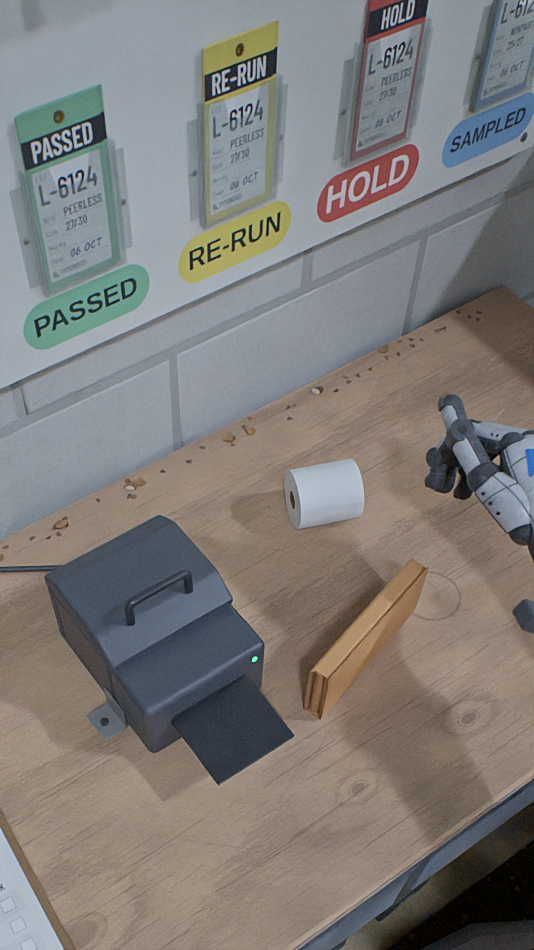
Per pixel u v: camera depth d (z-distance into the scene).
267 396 1.228
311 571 1.069
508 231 1.273
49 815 0.920
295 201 0.980
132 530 0.949
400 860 0.895
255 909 0.872
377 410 1.199
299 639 1.023
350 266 1.135
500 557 1.079
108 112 0.781
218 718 0.904
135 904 0.875
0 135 0.742
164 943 0.856
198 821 0.916
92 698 0.986
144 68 0.771
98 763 0.948
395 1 0.863
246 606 1.045
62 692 0.990
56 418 1.032
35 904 0.871
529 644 1.018
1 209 0.790
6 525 1.114
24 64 0.712
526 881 1.840
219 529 1.101
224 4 0.771
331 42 0.860
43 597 1.052
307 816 0.918
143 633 0.884
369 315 1.229
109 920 0.867
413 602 0.998
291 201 0.976
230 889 0.882
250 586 1.059
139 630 0.883
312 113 0.908
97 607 0.886
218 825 0.914
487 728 0.967
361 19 0.861
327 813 0.920
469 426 0.851
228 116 0.846
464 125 1.045
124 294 0.937
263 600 1.049
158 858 0.897
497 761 0.948
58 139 0.766
